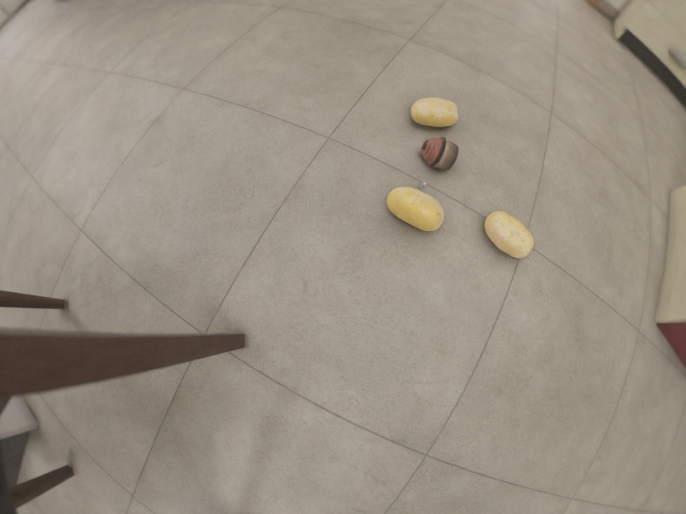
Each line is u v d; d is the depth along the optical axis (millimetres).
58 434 363
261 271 442
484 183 478
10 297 276
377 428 395
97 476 351
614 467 356
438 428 394
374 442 390
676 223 447
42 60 646
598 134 525
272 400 402
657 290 439
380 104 511
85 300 427
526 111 523
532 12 654
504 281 442
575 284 441
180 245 450
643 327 422
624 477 347
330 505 365
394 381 410
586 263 450
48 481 265
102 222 460
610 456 364
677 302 369
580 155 505
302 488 372
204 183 473
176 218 460
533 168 489
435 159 439
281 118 502
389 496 369
